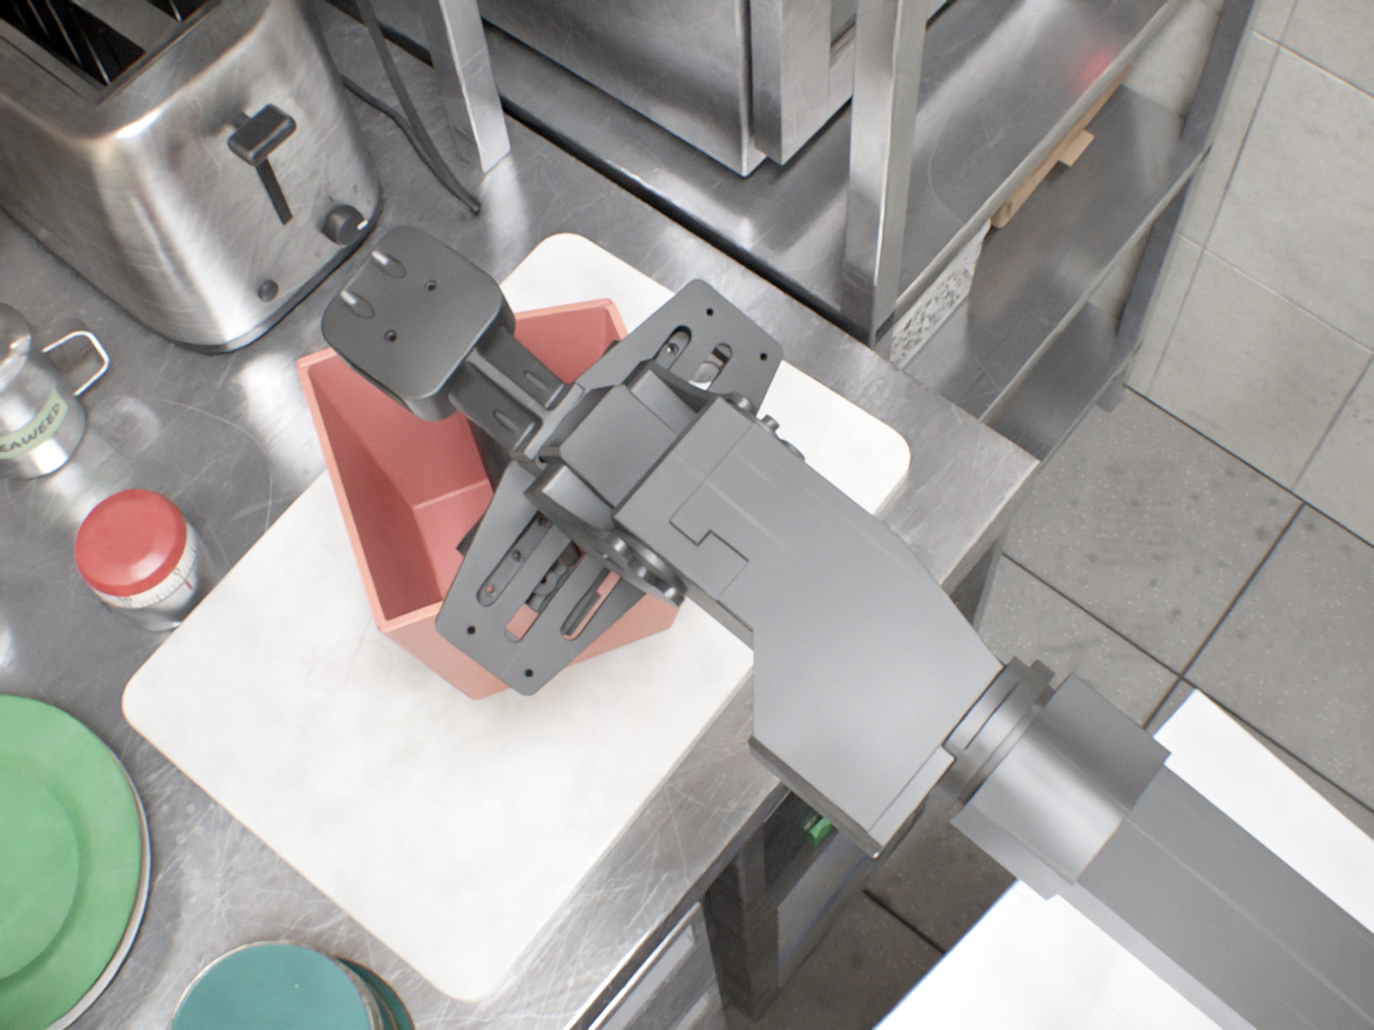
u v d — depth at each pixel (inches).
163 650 32.90
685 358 21.40
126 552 31.84
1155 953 15.52
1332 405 63.82
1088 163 55.72
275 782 31.49
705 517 16.51
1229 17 49.98
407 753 31.61
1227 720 34.80
